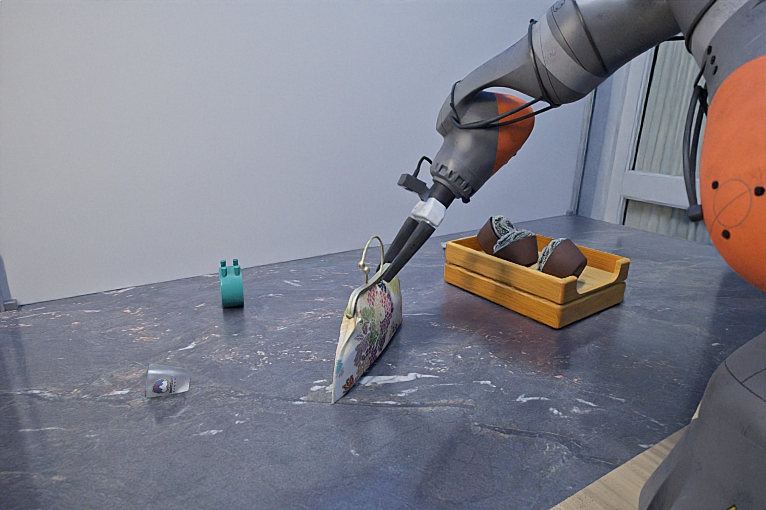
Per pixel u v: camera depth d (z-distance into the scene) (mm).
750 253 368
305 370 821
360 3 1279
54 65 980
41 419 694
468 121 833
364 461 619
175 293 1133
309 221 1371
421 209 878
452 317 1031
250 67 1175
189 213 1191
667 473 515
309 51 1241
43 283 1070
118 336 929
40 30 955
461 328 982
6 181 989
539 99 730
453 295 1147
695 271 1342
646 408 739
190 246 1214
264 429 675
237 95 1176
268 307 1065
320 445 646
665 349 916
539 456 634
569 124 1850
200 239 1222
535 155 1797
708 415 470
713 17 485
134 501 557
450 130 854
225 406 724
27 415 703
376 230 1504
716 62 475
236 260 1065
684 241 1629
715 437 456
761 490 416
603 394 771
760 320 1048
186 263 1220
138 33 1038
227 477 591
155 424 684
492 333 963
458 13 1449
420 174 1536
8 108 961
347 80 1317
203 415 703
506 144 843
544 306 989
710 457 458
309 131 1298
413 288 1186
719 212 388
